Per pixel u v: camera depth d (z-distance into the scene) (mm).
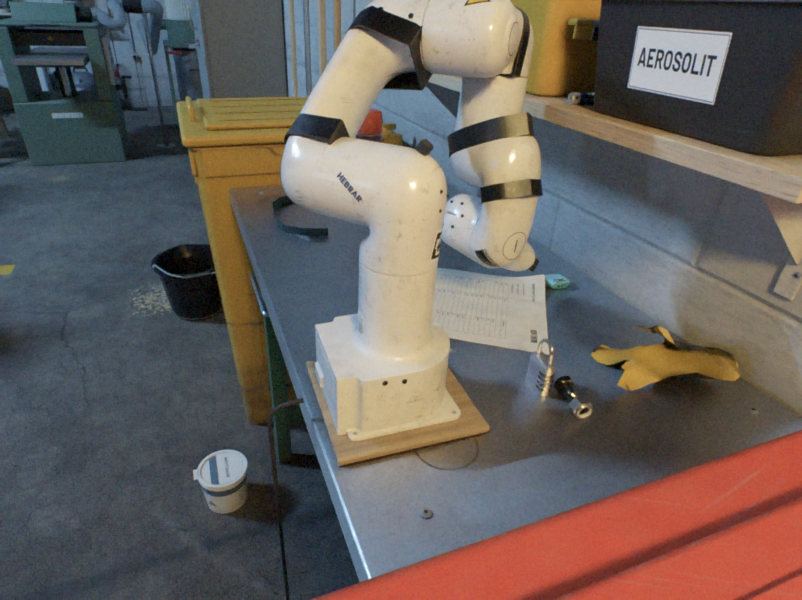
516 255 655
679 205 734
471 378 648
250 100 1606
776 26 415
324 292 824
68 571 1331
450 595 298
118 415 1826
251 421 1802
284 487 1585
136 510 1495
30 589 1287
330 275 876
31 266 2774
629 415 600
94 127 4344
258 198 1196
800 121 439
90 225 3286
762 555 311
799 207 544
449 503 484
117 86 4623
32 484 1559
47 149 4299
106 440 1723
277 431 1588
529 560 319
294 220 1086
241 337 1598
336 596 296
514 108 613
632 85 562
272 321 792
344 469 514
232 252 1439
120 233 3196
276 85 3104
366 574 423
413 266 482
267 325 1393
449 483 504
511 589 302
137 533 1431
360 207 468
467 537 454
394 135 1481
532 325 761
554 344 721
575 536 335
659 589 290
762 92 438
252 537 1434
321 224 1073
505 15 503
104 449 1689
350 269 898
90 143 4390
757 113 446
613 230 858
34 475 1588
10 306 2420
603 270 893
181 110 1502
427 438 543
